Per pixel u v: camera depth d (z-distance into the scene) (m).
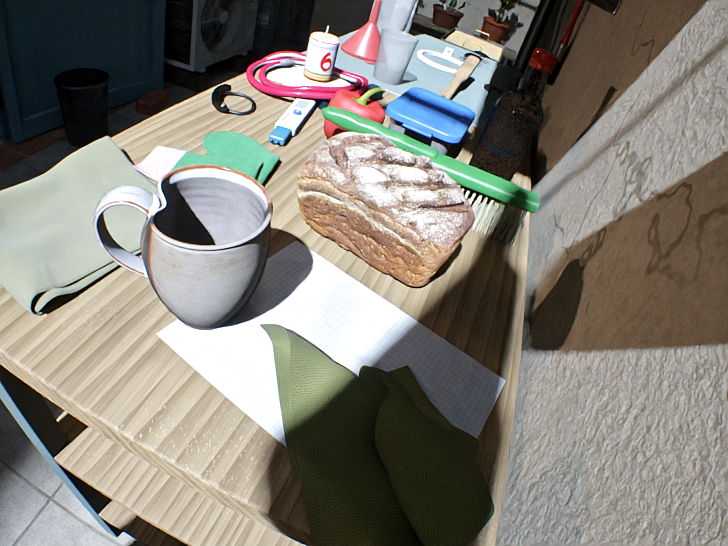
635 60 0.411
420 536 0.237
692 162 0.241
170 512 0.507
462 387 0.352
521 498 0.287
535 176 0.722
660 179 0.279
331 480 0.263
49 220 0.361
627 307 0.263
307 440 0.284
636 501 0.174
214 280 0.267
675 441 0.168
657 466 0.172
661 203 0.267
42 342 0.284
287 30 3.084
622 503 0.183
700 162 0.232
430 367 0.359
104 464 0.525
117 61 1.946
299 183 0.411
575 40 0.814
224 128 0.559
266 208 0.292
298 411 0.299
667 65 0.323
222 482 0.254
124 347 0.301
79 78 1.712
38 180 0.381
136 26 1.918
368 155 0.385
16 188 0.361
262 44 2.874
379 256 0.411
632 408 0.212
